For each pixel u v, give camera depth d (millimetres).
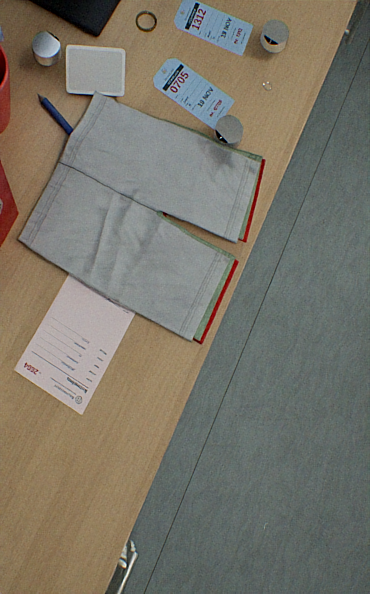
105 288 757
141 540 1537
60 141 827
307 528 1579
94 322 750
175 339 752
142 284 765
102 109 841
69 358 733
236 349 1716
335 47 917
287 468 1623
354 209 1890
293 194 1889
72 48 822
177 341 751
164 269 771
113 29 894
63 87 855
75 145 809
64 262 765
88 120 833
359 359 1736
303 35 919
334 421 1674
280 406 1675
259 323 1746
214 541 1550
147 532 1544
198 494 1583
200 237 795
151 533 1544
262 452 1631
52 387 720
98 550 669
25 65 861
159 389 731
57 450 699
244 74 887
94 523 677
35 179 806
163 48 890
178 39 898
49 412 711
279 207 1871
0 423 703
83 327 747
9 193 733
